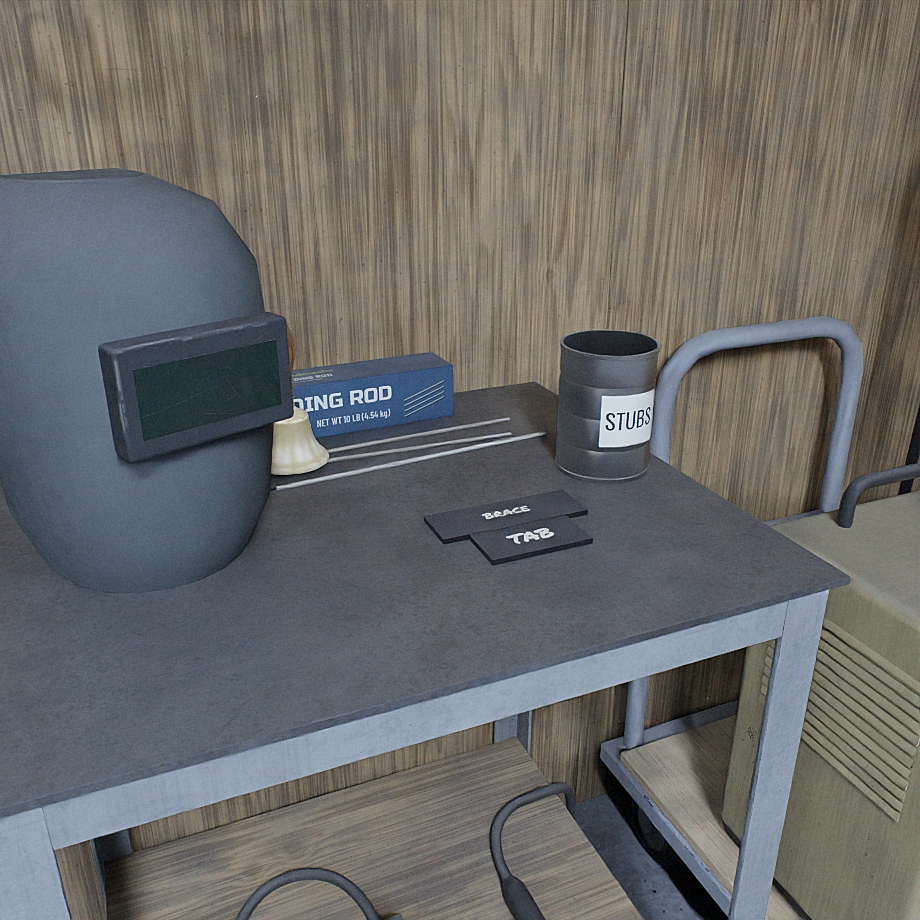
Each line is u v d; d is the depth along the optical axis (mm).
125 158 915
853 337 1319
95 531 646
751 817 811
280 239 1009
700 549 764
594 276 1194
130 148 913
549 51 1053
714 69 1150
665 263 1232
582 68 1078
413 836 1245
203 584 712
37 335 581
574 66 1073
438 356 1087
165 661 617
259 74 936
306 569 734
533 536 774
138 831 1232
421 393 1048
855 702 969
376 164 1021
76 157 897
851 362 1343
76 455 610
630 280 1220
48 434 606
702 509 836
